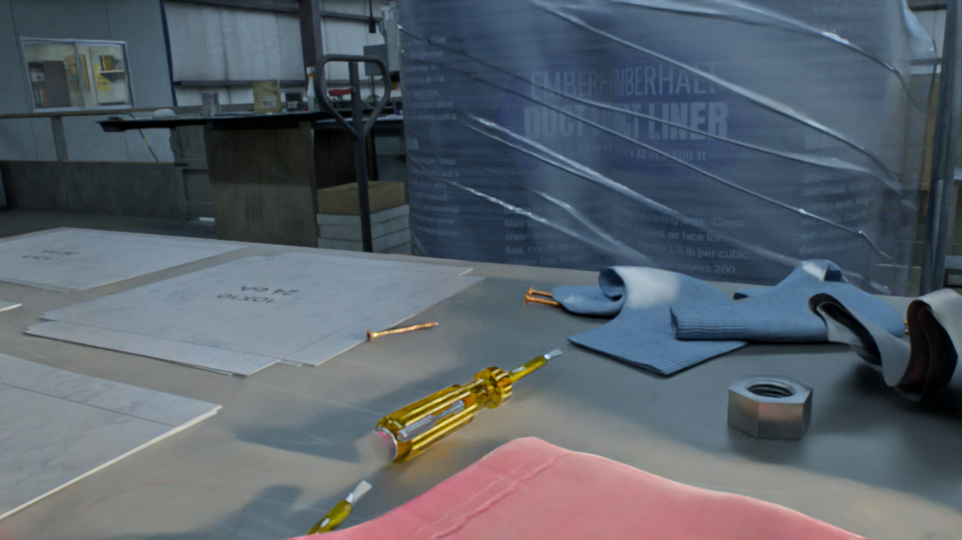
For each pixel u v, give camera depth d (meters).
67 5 9.036
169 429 0.326
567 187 1.691
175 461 0.301
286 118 4.465
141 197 7.217
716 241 1.437
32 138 8.785
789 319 0.405
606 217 1.785
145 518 0.260
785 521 0.222
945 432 0.297
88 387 0.380
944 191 2.015
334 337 0.445
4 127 8.499
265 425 0.331
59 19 8.963
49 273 0.654
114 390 0.374
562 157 1.666
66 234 0.858
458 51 1.627
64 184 7.784
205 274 0.625
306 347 0.429
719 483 0.266
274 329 0.465
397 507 0.243
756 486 0.263
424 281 0.570
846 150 1.395
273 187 4.820
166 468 0.295
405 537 0.227
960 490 0.255
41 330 0.485
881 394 0.335
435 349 0.420
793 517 0.223
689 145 1.421
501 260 1.712
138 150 10.034
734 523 0.225
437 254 1.795
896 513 0.243
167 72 10.344
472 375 0.379
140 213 7.279
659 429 0.310
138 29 9.901
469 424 0.323
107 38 9.524
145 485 0.282
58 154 7.706
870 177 1.462
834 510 0.247
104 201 7.519
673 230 1.486
